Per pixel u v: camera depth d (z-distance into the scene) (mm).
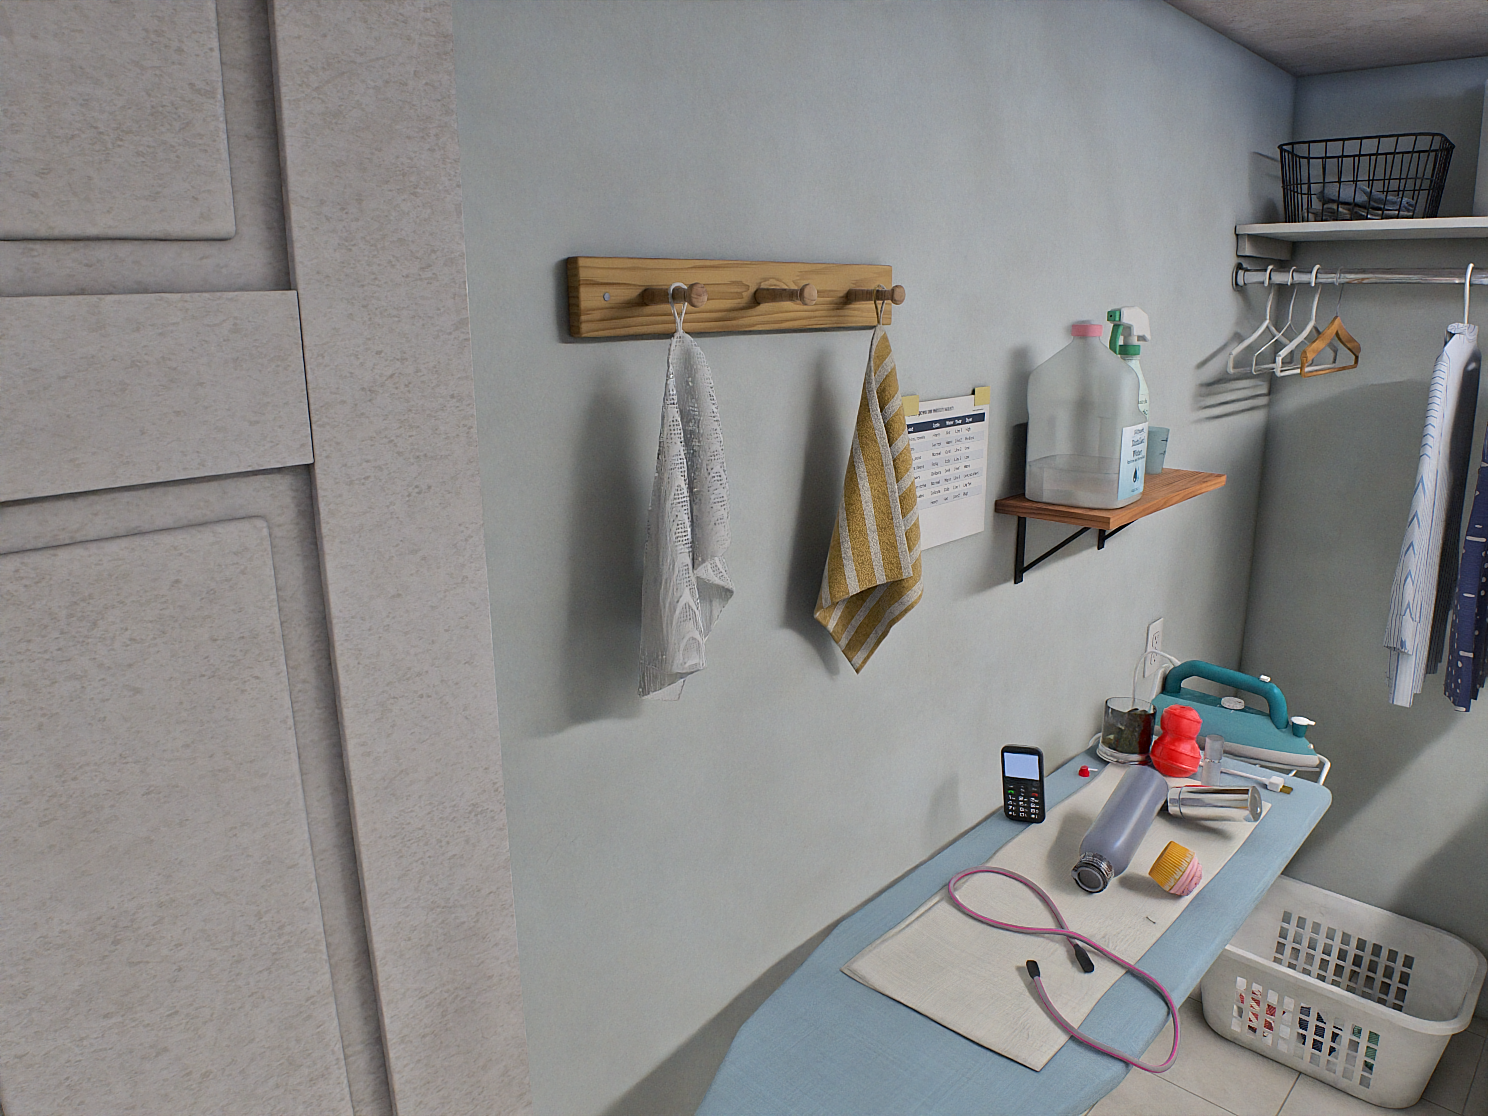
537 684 910
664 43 898
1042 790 1405
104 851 530
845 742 1275
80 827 520
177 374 516
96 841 527
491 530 849
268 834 593
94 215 480
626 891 1033
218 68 507
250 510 564
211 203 516
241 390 540
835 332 1135
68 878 519
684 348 896
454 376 625
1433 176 1805
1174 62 1680
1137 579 1892
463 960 700
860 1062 977
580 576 926
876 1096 932
